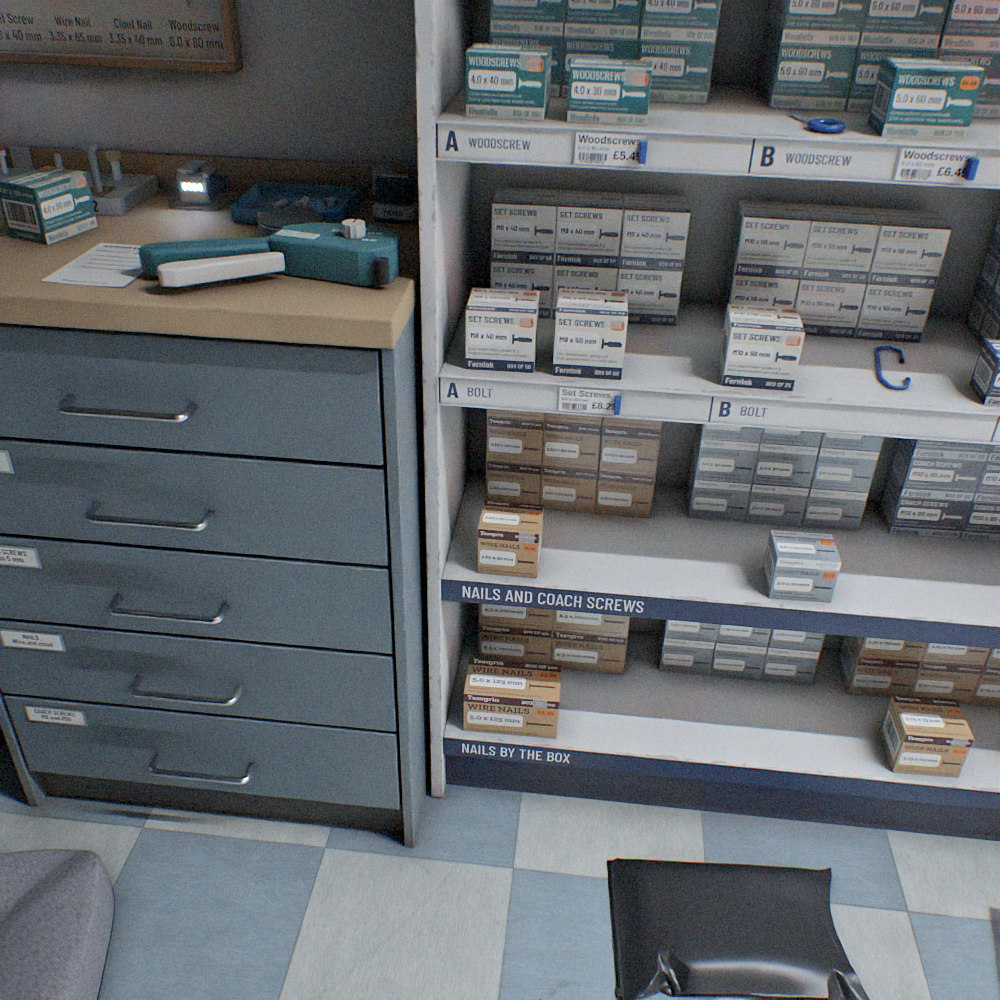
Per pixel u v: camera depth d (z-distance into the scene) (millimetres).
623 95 1026
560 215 1281
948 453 1415
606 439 1455
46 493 1241
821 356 1277
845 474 1453
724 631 1632
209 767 1496
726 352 1178
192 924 1427
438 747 1563
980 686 1622
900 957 1407
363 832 1569
